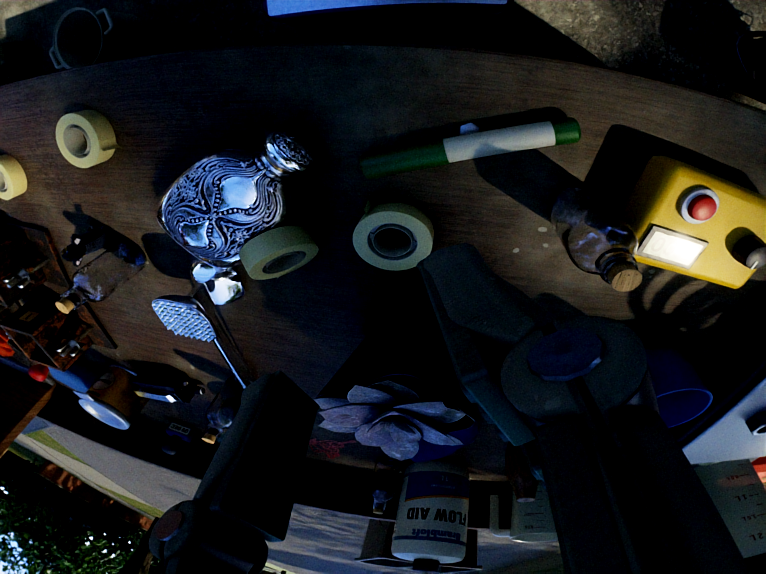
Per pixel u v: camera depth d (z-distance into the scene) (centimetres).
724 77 73.8
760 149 18.5
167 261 32.9
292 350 38.3
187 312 26.9
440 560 39.1
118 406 44.3
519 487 21.3
